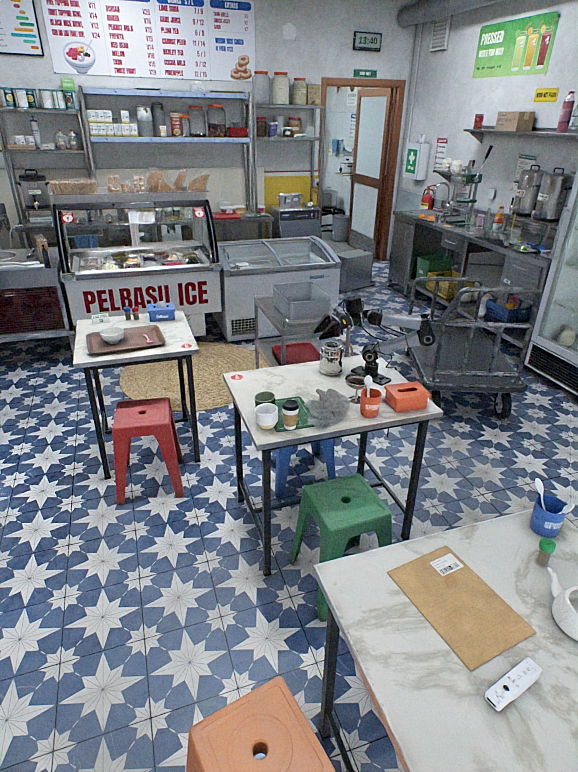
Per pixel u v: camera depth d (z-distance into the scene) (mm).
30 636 1984
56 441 3125
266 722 1297
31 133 5137
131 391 3670
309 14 5450
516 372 3248
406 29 5828
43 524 2507
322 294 2979
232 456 3013
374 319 2208
